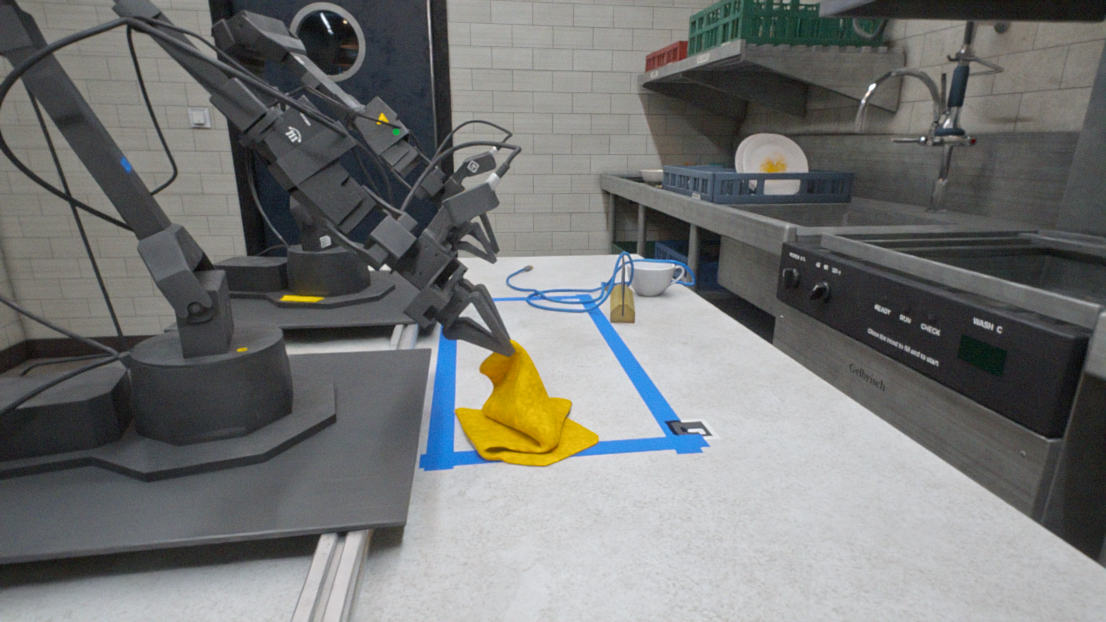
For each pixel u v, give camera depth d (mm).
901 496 545
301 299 997
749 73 2518
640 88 3102
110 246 2953
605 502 530
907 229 1452
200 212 2967
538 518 507
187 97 2819
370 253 562
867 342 1070
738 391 765
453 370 824
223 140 2891
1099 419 751
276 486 485
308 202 561
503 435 621
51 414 506
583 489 549
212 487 484
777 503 531
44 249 2916
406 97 3026
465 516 509
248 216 2998
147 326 3084
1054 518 788
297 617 363
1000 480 821
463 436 644
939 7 1234
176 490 480
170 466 497
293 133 539
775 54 1938
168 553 464
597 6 2962
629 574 444
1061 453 759
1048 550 477
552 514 512
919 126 1956
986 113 1709
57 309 3000
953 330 881
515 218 3199
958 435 887
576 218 3247
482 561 456
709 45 2214
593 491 546
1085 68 1442
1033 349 759
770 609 413
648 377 806
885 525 504
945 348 897
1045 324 756
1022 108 1601
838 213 1998
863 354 1092
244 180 2948
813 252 1229
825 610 413
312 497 471
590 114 3103
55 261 2938
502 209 3175
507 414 631
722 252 1942
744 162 2019
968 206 1750
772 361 868
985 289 908
